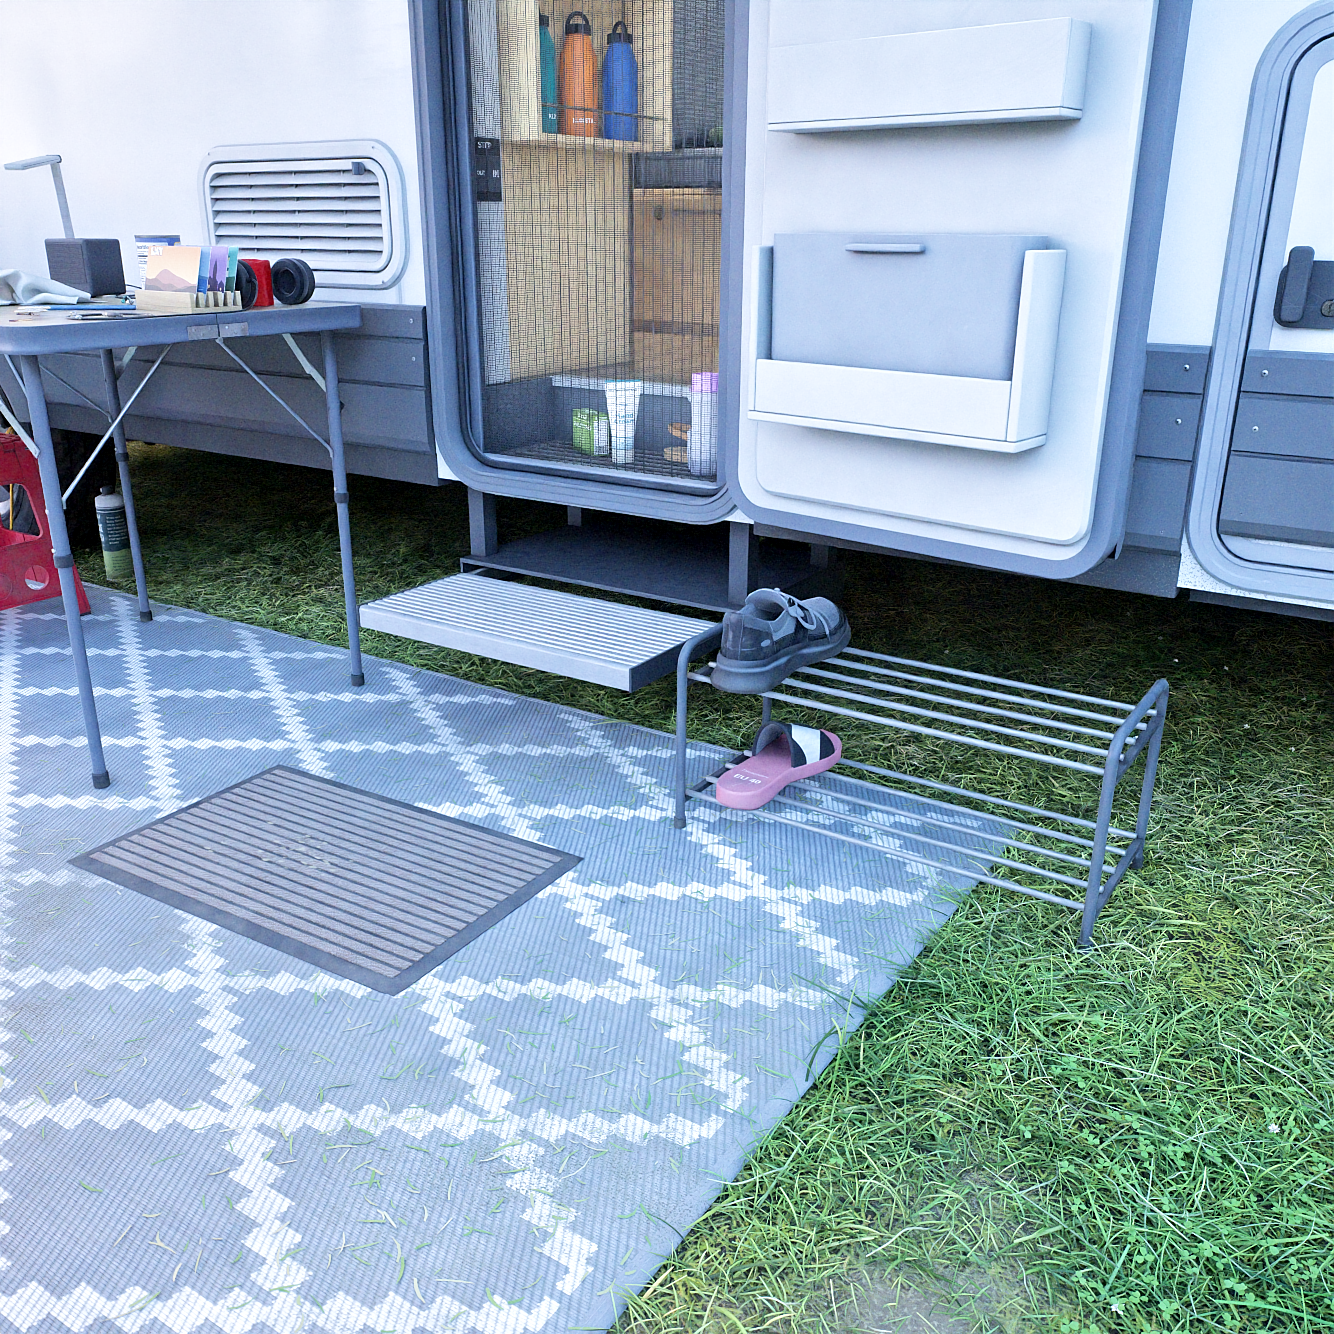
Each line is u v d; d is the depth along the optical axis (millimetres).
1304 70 1305
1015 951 1478
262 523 3571
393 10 1942
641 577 2105
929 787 1916
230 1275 1017
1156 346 1464
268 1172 1125
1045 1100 1232
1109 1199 1107
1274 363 1388
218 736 2082
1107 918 1537
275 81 2120
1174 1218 1073
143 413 2571
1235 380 1429
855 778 1946
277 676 2355
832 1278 1022
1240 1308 996
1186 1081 1260
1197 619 2695
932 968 1434
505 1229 1064
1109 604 2830
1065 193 1322
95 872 1644
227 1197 1095
